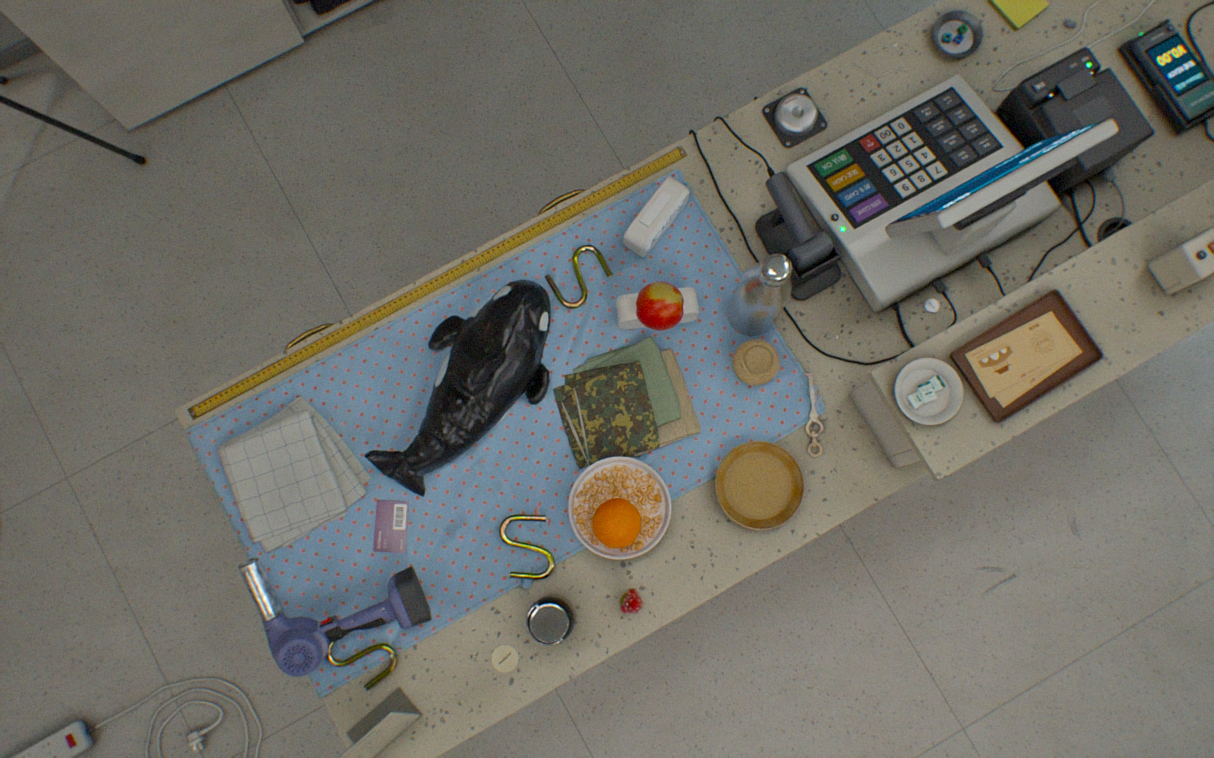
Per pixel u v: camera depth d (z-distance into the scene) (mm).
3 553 2695
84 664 2650
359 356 1872
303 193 2862
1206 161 1943
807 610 2682
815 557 2705
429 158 2881
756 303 1679
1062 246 1914
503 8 2957
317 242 2839
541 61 2931
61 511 2714
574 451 1841
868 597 2689
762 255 1908
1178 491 2739
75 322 2798
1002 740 2631
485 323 1800
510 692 1777
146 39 2498
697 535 1823
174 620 2669
